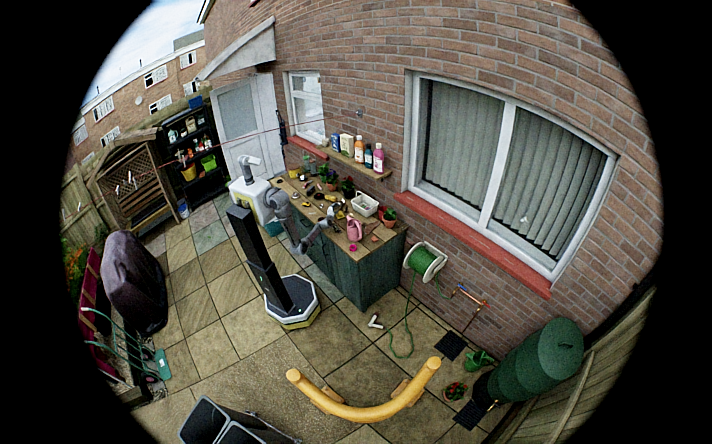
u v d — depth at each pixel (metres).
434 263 1.787
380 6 1.148
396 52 1.324
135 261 2.039
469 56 0.985
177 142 3.075
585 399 0.531
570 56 0.532
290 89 2.766
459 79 1.121
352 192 2.371
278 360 2.027
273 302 2.164
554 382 0.790
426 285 2.305
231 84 3.052
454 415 1.506
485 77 0.993
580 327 0.993
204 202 4.097
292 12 1.789
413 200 1.944
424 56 1.197
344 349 2.149
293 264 2.974
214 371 1.815
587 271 0.902
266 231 3.434
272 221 3.207
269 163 4.350
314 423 1.531
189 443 0.649
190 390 1.551
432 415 1.547
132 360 1.420
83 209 2.155
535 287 1.242
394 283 2.580
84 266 1.535
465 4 0.771
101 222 2.615
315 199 2.425
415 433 1.420
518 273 1.342
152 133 2.523
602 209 0.732
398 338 2.218
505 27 0.710
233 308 2.459
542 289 1.216
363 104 1.827
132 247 2.092
